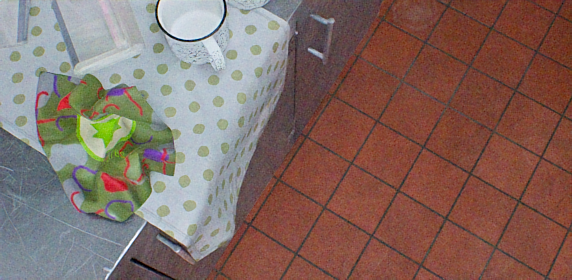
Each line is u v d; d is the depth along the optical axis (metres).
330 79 1.545
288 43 0.893
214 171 0.783
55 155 0.759
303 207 1.657
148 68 0.825
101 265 0.741
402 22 1.841
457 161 1.700
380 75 1.784
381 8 1.857
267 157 1.336
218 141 0.793
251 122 0.878
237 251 1.618
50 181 0.775
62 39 0.839
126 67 0.825
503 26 1.838
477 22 1.842
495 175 1.687
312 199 1.664
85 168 0.769
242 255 1.614
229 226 0.864
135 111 0.757
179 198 0.764
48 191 0.770
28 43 0.837
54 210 0.763
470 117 1.742
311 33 1.083
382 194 1.669
